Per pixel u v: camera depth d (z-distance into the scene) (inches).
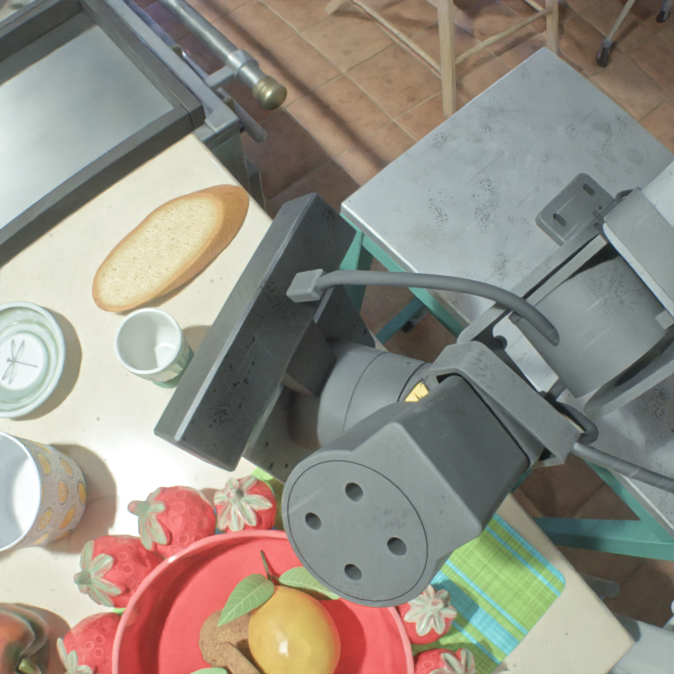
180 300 17.82
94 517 16.01
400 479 6.77
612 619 15.91
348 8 65.99
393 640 14.69
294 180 58.87
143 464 16.49
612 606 49.26
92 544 13.80
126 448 16.58
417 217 18.37
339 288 11.50
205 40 22.93
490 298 7.92
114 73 22.00
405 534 6.91
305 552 7.84
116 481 16.32
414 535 6.84
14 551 15.58
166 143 20.69
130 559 13.65
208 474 16.51
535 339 8.74
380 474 6.89
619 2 69.74
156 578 13.83
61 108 21.47
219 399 8.59
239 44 63.51
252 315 8.92
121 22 21.24
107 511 16.08
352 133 60.68
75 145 21.01
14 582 15.34
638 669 16.15
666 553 17.82
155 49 21.92
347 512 7.29
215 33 22.76
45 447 14.80
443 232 18.27
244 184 25.61
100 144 21.05
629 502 17.60
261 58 63.01
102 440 16.60
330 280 8.45
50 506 13.47
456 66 64.03
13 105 21.48
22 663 12.08
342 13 65.51
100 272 17.08
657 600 49.48
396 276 7.94
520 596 15.91
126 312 17.64
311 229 9.60
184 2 23.29
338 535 7.46
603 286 7.82
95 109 21.49
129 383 17.08
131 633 13.81
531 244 18.33
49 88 21.74
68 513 14.71
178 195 18.76
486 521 6.53
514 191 18.82
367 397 10.21
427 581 6.90
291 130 60.48
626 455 16.69
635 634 17.90
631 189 18.52
